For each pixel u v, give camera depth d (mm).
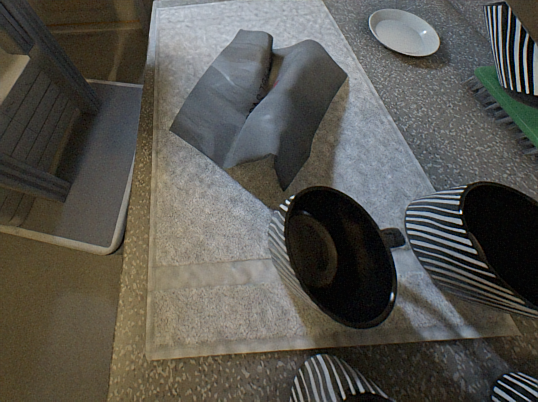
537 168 318
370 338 238
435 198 252
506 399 197
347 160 336
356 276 239
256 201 314
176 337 247
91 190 899
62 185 863
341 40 463
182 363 239
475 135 348
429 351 233
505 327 237
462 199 222
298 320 248
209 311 256
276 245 240
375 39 464
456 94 387
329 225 283
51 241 816
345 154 341
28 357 795
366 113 374
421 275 262
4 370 782
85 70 1494
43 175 765
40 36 719
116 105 1106
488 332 235
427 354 232
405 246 277
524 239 233
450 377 223
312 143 353
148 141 374
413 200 288
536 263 224
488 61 419
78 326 830
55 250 962
